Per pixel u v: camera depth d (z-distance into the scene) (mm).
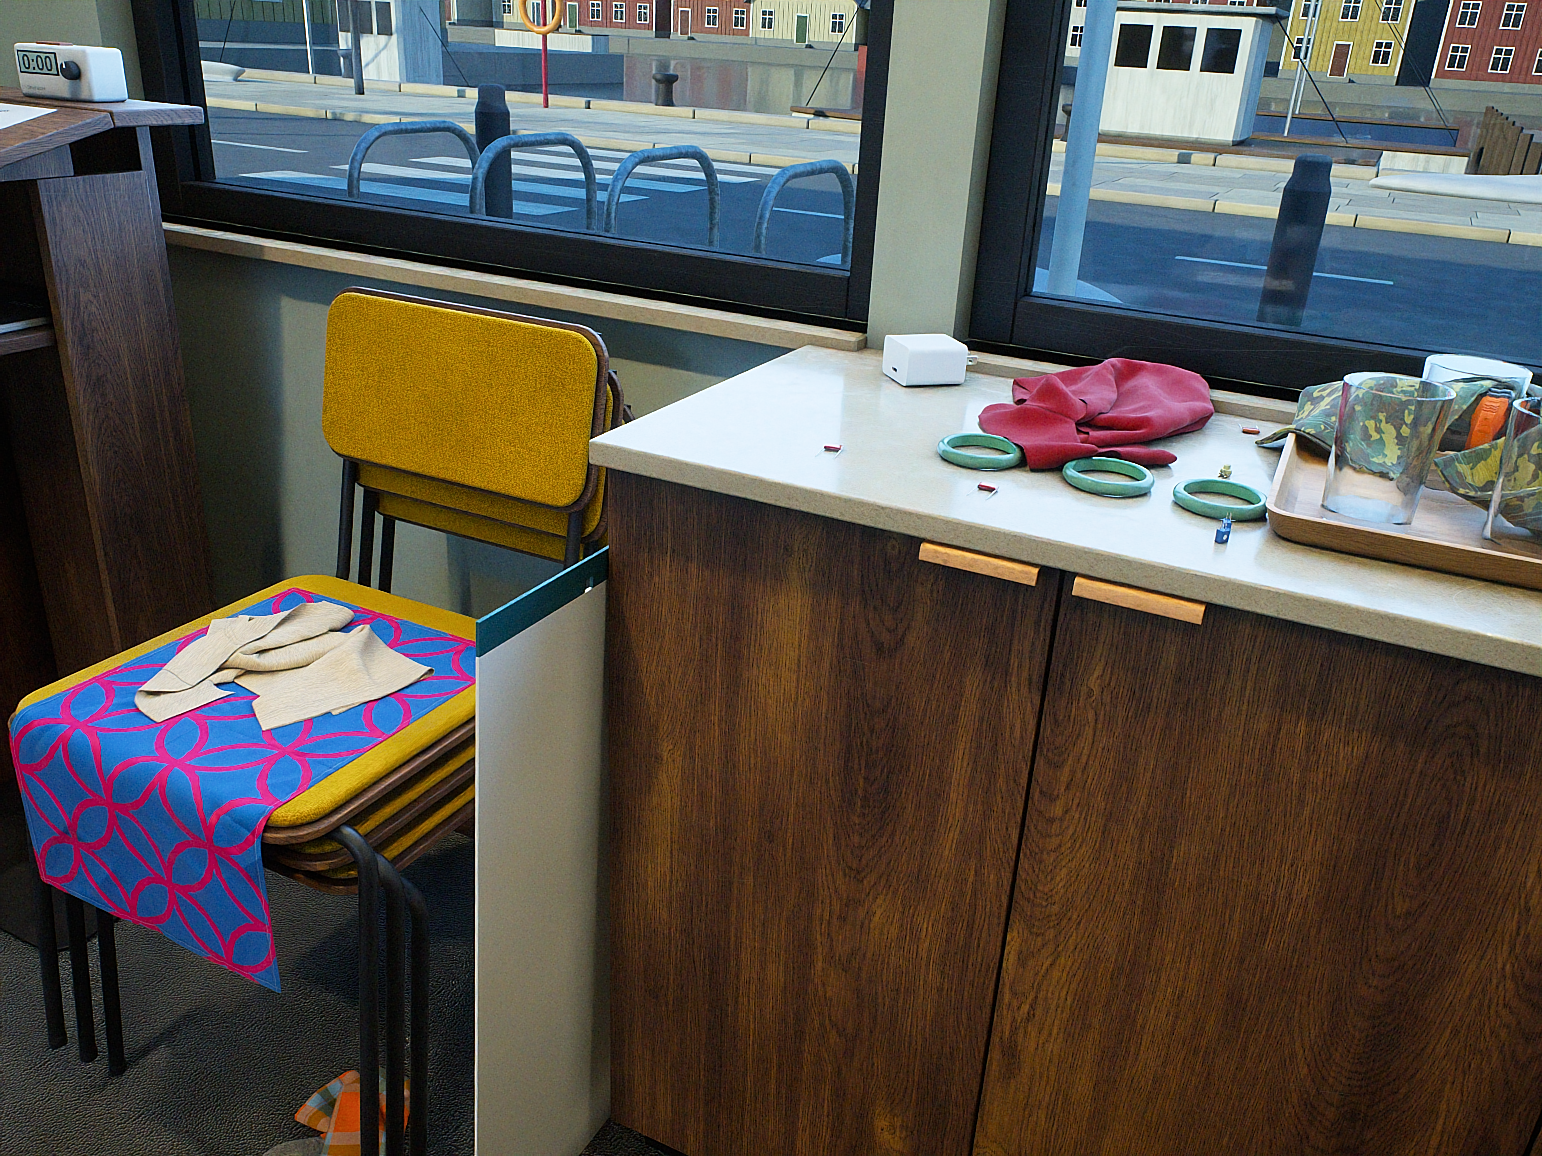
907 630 984
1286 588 821
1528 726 801
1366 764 857
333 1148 1394
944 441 1042
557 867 1180
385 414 1467
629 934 1252
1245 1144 1009
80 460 1601
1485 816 833
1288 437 1064
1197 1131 1025
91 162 1617
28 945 1701
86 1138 1420
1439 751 832
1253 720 882
